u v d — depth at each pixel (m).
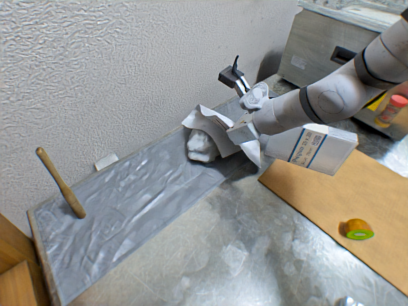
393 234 0.556
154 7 0.627
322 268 0.503
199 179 0.654
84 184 0.632
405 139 0.794
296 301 0.460
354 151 0.742
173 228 0.555
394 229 0.565
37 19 0.474
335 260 0.515
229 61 0.978
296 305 0.455
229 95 1.125
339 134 0.592
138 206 0.591
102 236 0.536
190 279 0.481
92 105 0.664
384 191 0.640
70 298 0.452
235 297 0.462
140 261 0.502
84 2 0.512
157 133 0.922
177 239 0.537
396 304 0.461
